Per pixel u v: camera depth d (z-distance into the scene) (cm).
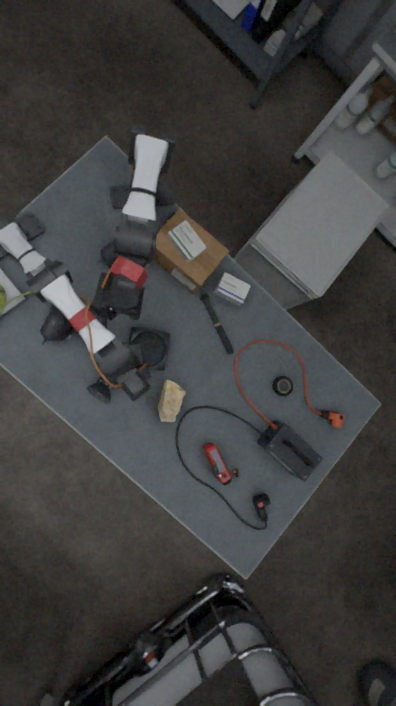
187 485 119.1
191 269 112.8
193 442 120.4
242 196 213.9
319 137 208.8
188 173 208.9
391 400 222.2
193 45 214.8
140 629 187.8
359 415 131.7
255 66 198.6
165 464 118.3
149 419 118.3
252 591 199.3
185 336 122.3
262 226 193.2
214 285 125.3
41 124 196.1
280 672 138.4
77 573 184.2
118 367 84.4
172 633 178.6
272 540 122.9
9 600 178.0
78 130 199.4
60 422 187.6
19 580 179.3
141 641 184.5
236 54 198.9
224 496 121.0
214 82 215.6
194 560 194.9
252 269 194.8
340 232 175.8
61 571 183.0
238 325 125.8
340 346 218.6
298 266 170.7
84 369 115.8
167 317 121.6
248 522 121.8
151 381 119.3
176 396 114.4
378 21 196.0
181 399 115.1
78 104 200.4
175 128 209.4
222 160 213.2
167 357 120.7
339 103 175.2
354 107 194.6
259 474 123.6
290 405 127.2
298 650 201.7
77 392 114.9
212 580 191.6
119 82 205.3
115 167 121.9
